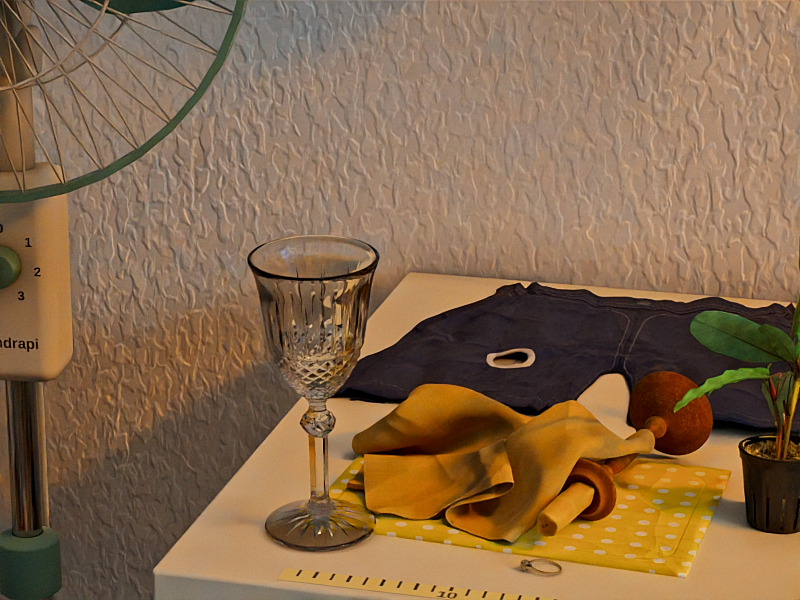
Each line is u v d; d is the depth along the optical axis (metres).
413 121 1.734
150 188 1.812
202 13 1.752
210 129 1.781
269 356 1.831
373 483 1.266
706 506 1.259
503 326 1.586
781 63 1.644
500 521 1.223
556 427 1.239
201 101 1.776
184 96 1.778
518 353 1.549
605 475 1.217
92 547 1.934
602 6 1.666
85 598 1.953
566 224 1.727
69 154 1.821
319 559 1.185
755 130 1.665
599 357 1.521
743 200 1.684
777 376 1.239
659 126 1.683
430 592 1.143
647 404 1.331
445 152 1.735
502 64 1.701
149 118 1.792
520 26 1.687
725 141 1.673
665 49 1.664
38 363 1.577
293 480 1.301
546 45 1.687
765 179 1.675
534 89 1.700
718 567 1.180
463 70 1.710
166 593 1.172
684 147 1.683
